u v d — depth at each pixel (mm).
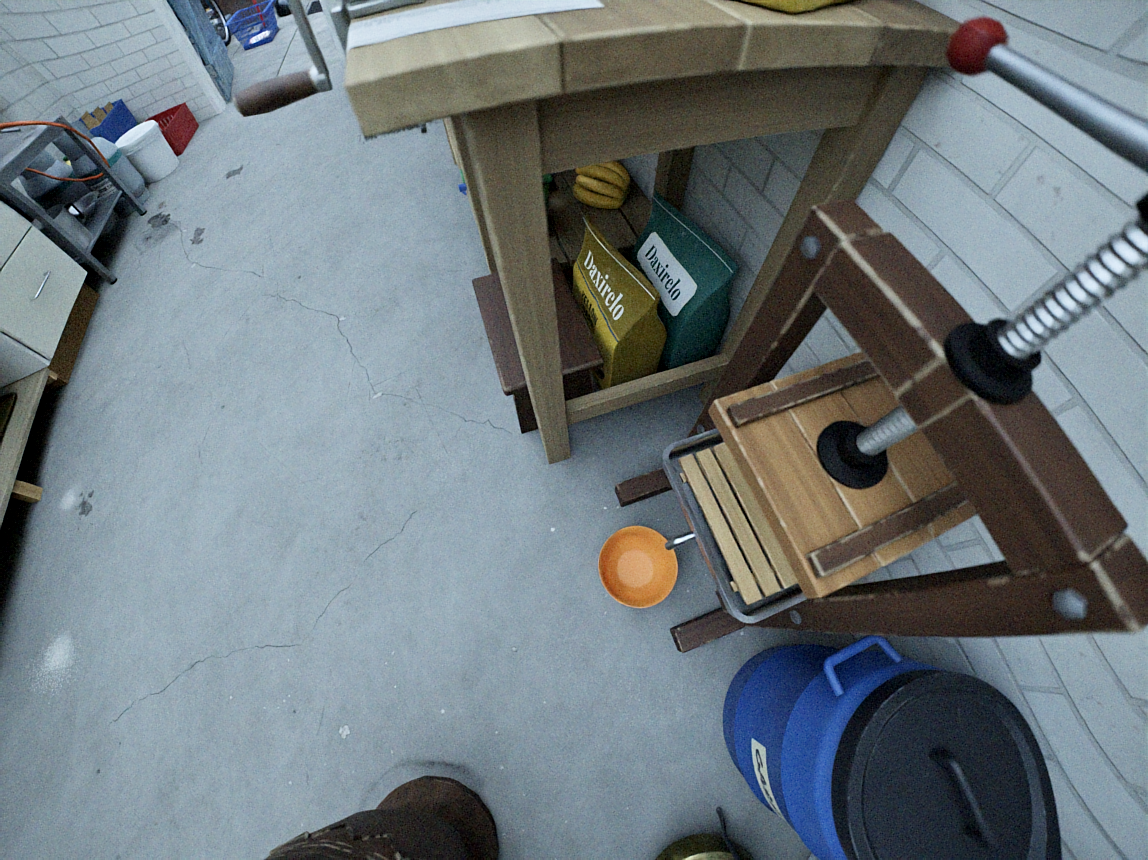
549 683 801
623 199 1121
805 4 276
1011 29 281
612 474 1014
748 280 845
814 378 450
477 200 797
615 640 839
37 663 765
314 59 326
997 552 466
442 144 1770
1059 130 281
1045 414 238
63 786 651
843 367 457
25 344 1010
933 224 440
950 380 261
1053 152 293
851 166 464
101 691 748
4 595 841
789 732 497
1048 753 413
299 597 881
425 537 948
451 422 1091
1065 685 387
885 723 397
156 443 1076
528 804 696
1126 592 180
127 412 1131
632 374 965
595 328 924
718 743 740
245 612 861
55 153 1605
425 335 1234
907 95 387
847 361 477
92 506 978
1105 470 323
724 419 446
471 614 867
